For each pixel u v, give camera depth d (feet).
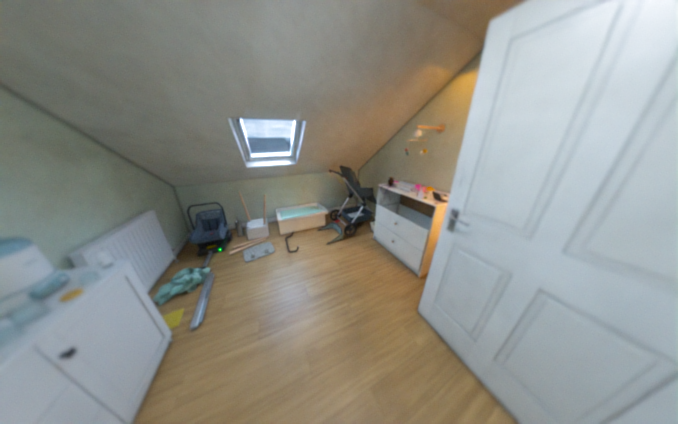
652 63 1.281
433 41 3.746
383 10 2.954
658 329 1.389
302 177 9.805
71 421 1.754
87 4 2.015
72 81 2.734
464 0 2.865
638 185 1.415
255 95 4.049
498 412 2.609
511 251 2.377
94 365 2.100
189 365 3.256
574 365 1.890
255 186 8.821
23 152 2.675
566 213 1.840
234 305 4.616
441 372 3.154
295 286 5.312
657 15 1.232
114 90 3.063
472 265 2.942
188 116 4.094
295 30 2.949
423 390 2.914
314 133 6.215
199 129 4.595
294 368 3.260
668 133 1.265
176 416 2.585
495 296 2.648
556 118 1.822
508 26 2.070
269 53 3.215
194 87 3.453
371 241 7.820
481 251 2.771
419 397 2.828
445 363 3.292
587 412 1.826
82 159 3.630
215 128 4.723
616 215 1.539
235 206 8.695
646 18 1.273
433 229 4.939
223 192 8.232
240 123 5.172
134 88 3.134
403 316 4.301
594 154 1.613
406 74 4.520
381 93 5.021
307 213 8.697
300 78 3.917
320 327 4.063
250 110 4.450
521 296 2.314
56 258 2.932
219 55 3.016
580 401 1.865
